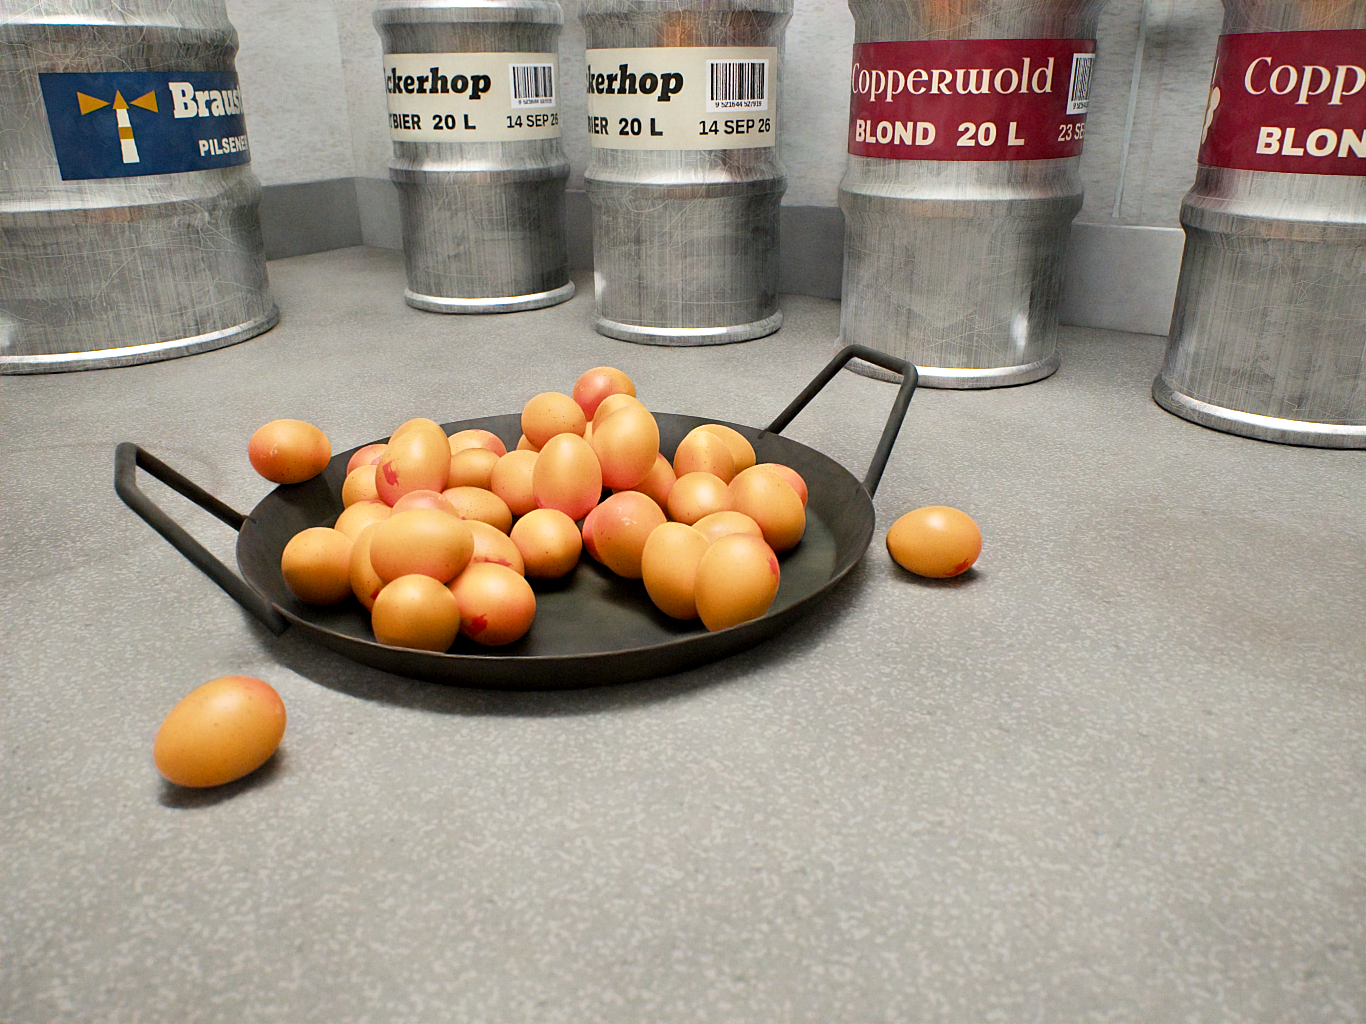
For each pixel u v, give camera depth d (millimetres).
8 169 1045
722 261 1174
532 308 1392
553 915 394
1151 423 926
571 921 391
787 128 1414
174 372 1122
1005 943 379
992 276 989
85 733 506
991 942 379
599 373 785
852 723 507
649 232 1163
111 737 503
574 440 656
